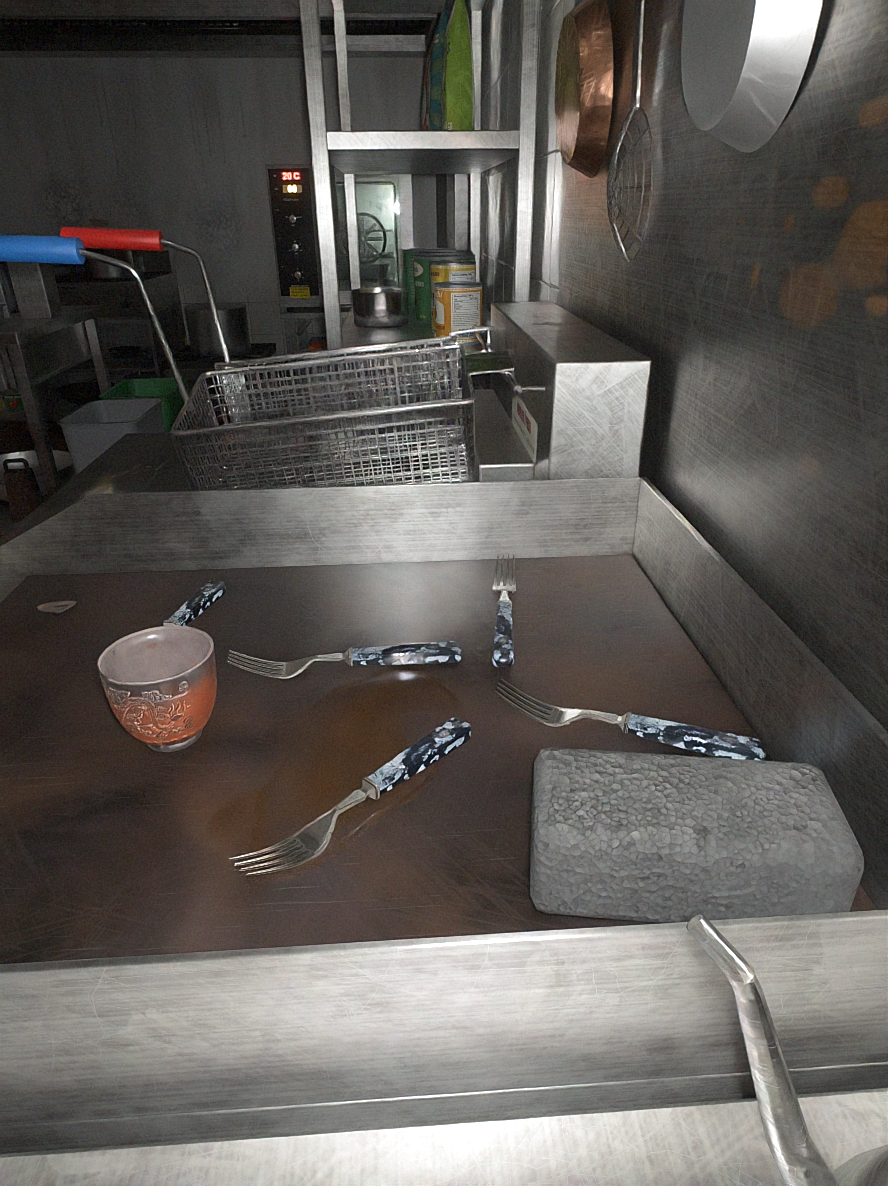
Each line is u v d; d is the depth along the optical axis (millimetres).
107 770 501
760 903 369
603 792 392
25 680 599
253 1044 303
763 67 479
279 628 670
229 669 611
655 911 380
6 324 2556
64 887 414
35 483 2753
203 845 441
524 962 290
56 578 767
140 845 441
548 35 1241
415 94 4427
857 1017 321
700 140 643
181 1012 291
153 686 472
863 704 441
